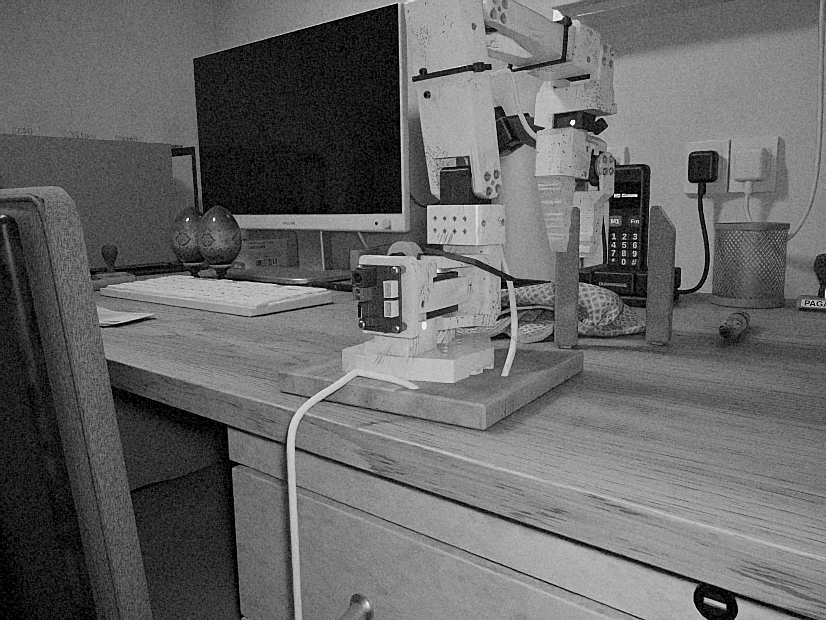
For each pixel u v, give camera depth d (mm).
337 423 403
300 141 1149
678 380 482
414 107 1226
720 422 390
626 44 965
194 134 1561
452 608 403
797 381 474
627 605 328
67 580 534
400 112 1004
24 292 487
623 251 850
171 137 1518
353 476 445
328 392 393
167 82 1499
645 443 359
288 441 373
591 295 630
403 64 994
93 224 1286
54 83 1320
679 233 952
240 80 1231
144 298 938
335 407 433
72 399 519
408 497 414
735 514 277
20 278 484
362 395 427
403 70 995
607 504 294
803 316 731
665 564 281
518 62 537
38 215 490
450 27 443
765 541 255
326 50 1081
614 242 855
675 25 919
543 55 515
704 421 393
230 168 1286
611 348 591
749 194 867
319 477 468
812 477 312
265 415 448
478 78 450
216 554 817
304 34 1109
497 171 475
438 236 493
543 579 358
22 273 485
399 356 436
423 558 413
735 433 372
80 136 1290
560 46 510
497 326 653
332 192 1115
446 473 352
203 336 680
